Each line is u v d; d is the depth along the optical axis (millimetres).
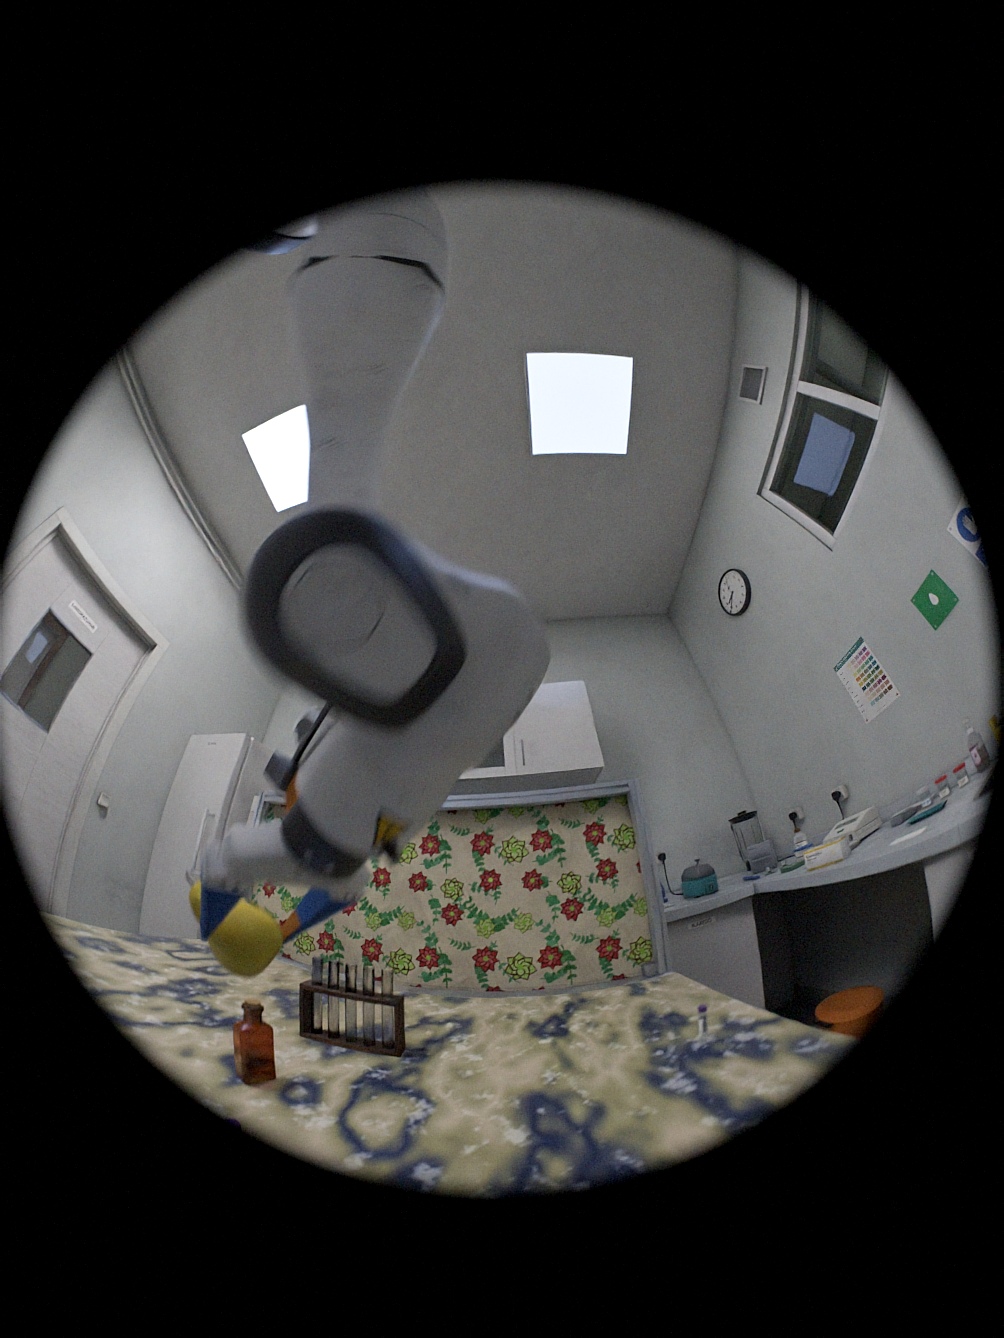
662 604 2397
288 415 1082
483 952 683
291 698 2350
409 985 627
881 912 425
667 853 1386
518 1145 96
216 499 1381
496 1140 105
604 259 526
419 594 121
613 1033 320
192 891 148
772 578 1185
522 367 1065
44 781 418
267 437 1147
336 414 151
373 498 205
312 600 104
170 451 988
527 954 670
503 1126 128
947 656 315
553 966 640
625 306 733
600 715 1956
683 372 973
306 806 142
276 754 220
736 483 1249
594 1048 283
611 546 1971
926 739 406
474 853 866
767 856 883
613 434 1314
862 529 582
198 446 1053
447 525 1832
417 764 155
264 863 133
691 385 1024
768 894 1083
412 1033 356
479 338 934
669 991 432
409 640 124
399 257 61
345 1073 197
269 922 169
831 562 788
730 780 1554
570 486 1629
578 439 1356
